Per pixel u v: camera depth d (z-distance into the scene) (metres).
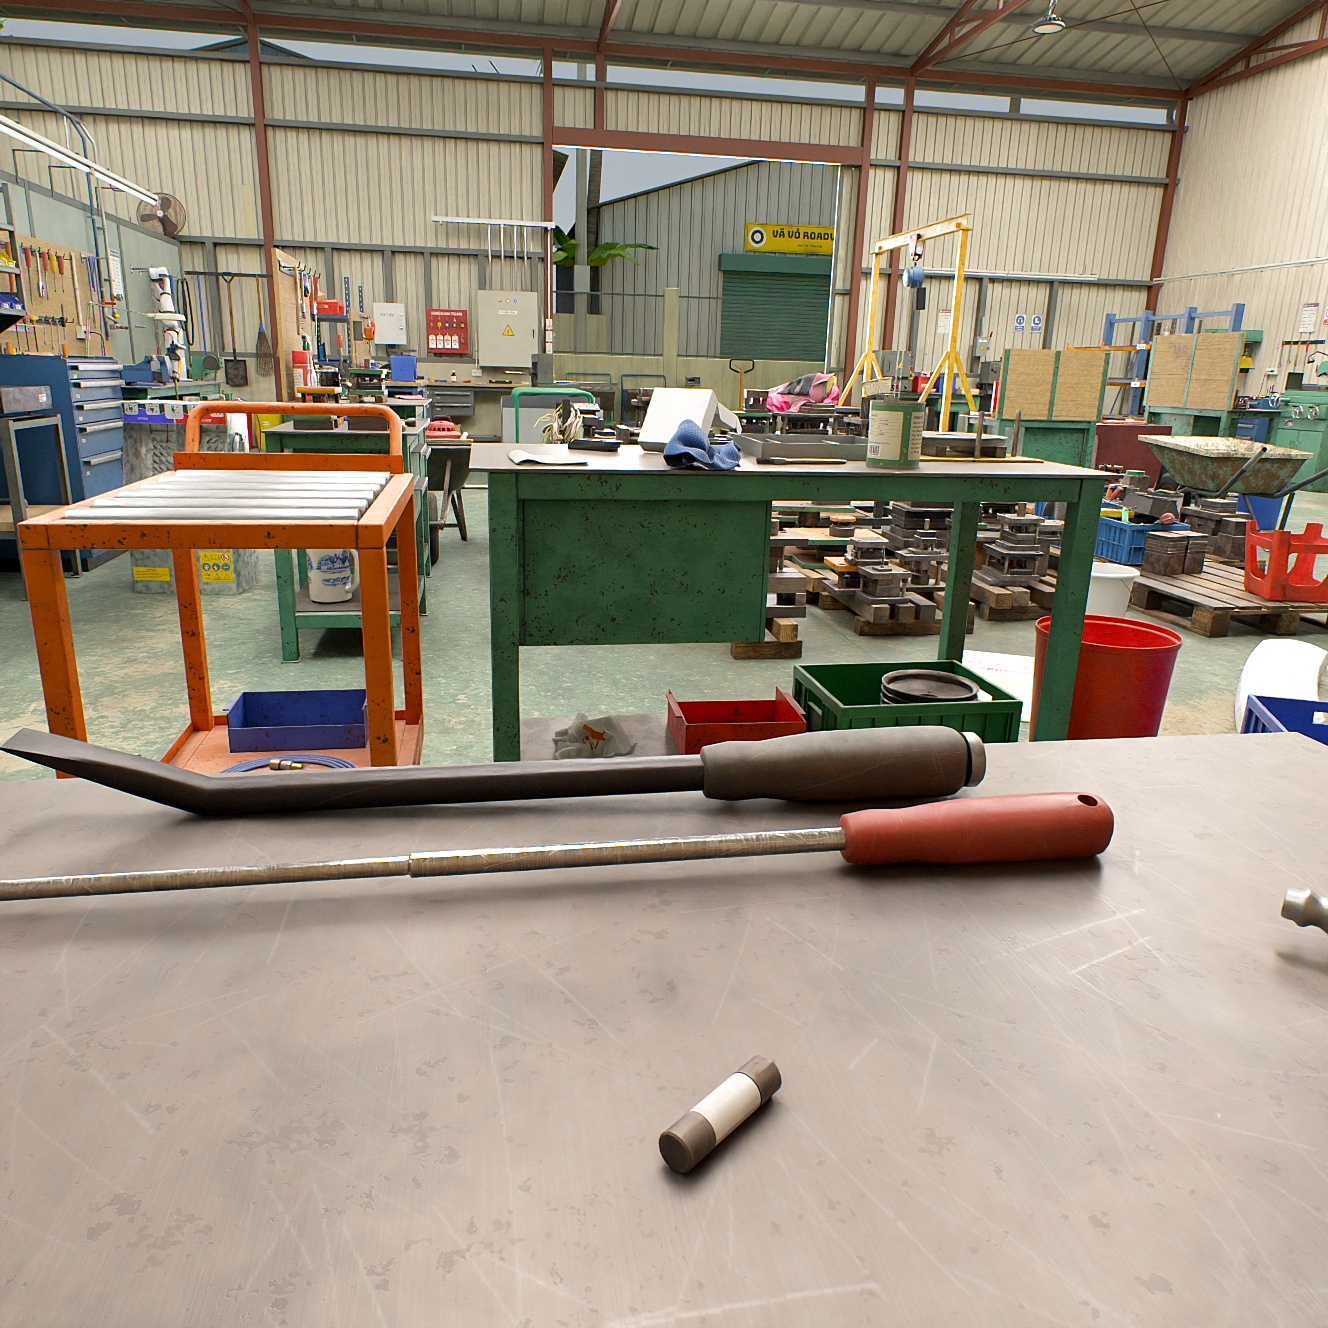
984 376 13.112
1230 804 0.452
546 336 12.323
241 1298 0.202
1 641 3.715
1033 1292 0.208
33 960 0.311
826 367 13.194
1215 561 5.363
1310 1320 0.203
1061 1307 0.205
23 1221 0.218
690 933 0.336
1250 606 4.258
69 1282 0.204
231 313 11.622
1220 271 11.931
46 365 4.641
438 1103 0.256
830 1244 0.218
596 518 1.939
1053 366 7.433
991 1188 0.234
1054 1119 0.257
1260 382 11.860
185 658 2.273
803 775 0.429
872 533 4.928
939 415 13.487
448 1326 0.197
